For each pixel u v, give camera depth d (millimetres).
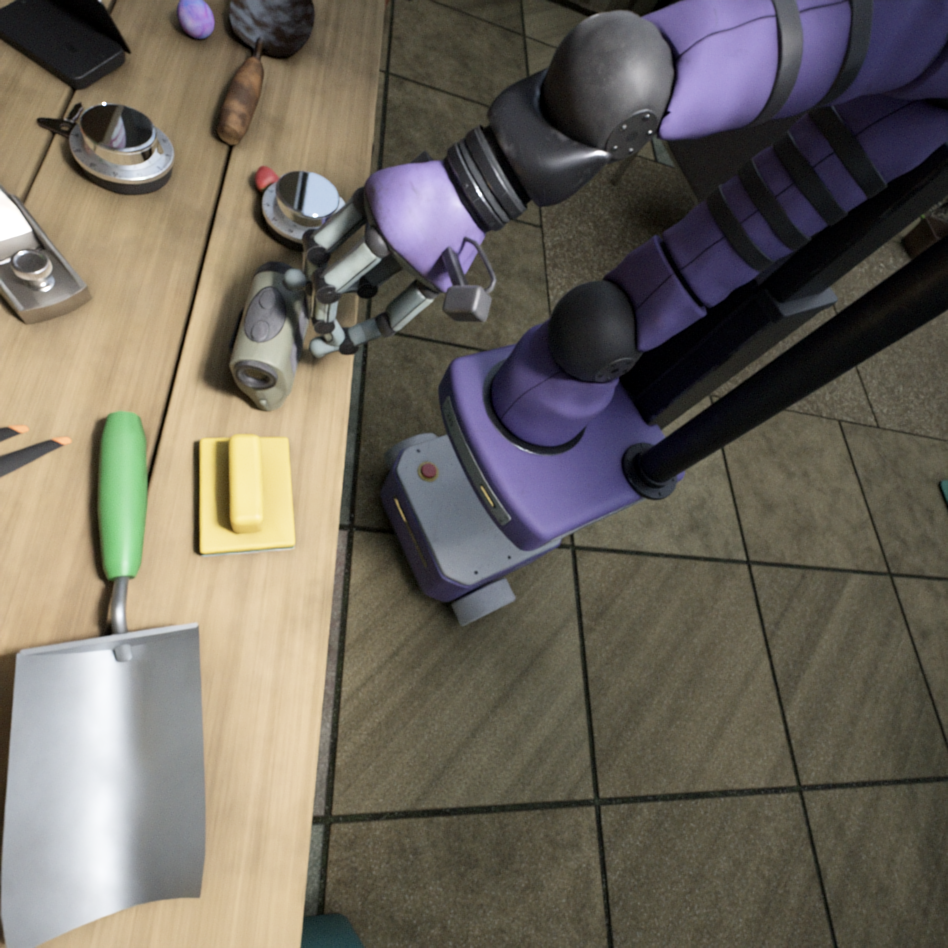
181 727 338
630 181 2381
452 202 353
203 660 376
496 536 1209
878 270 2763
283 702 380
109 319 452
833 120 458
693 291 563
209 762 354
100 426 416
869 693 1675
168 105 563
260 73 595
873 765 1576
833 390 2238
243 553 412
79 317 445
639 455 803
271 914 333
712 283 554
